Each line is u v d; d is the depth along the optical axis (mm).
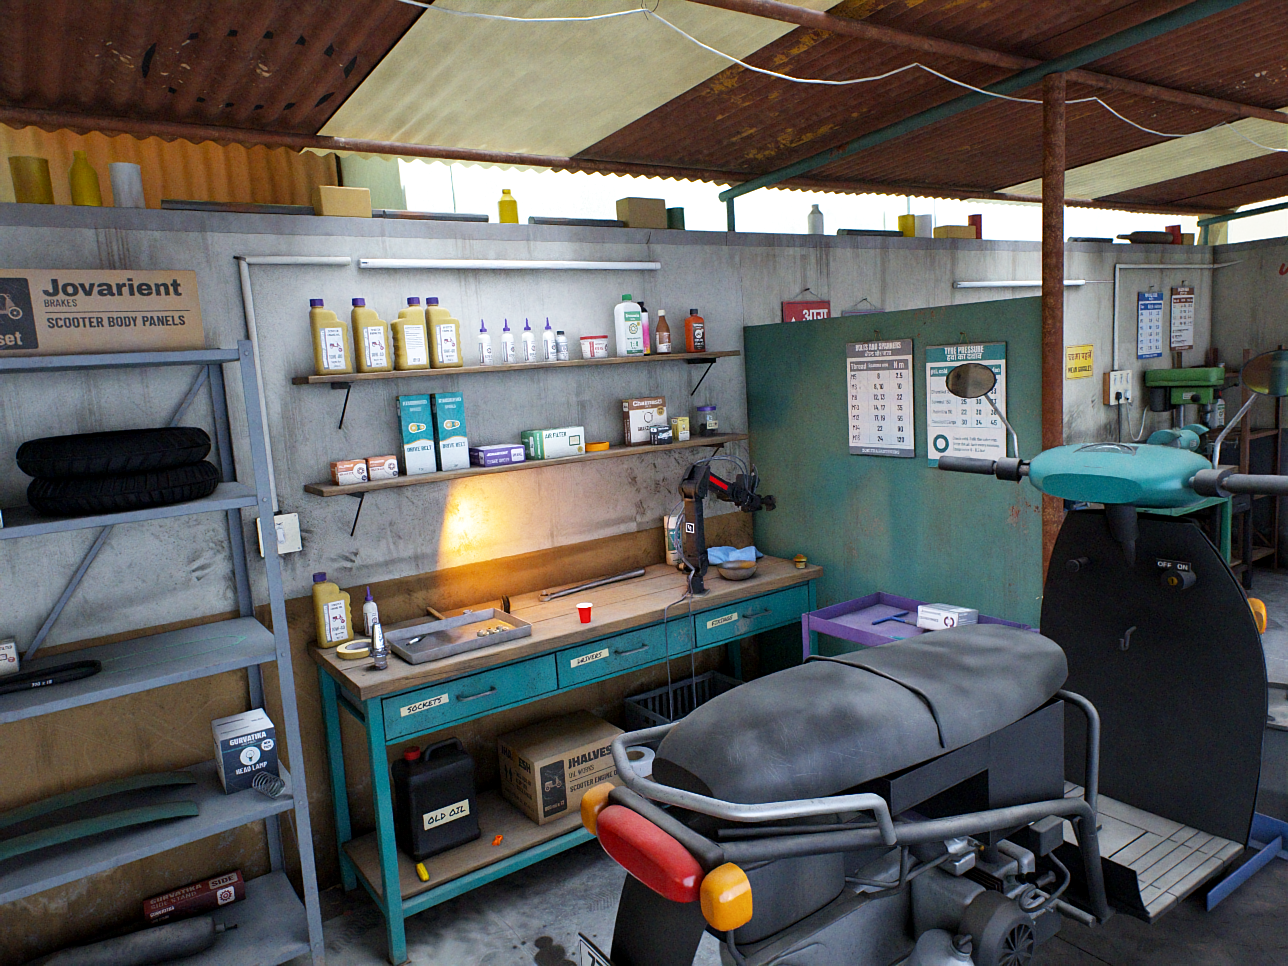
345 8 1986
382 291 2957
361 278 2915
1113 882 1546
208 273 2660
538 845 3180
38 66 2170
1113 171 4521
